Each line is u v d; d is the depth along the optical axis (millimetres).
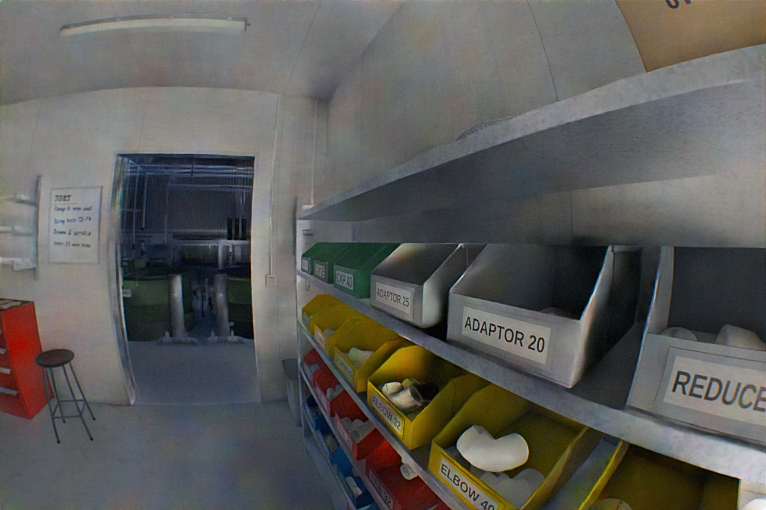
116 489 766
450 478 345
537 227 594
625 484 215
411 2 1027
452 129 873
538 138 260
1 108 930
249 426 1718
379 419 586
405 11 1083
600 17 334
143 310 3018
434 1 874
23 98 1035
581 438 271
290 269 2185
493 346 311
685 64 85
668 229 298
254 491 1094
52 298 1337
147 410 1605
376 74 1400
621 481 226
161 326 3178
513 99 626
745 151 99
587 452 309
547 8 453
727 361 68
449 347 379
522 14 530
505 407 486
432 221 994
